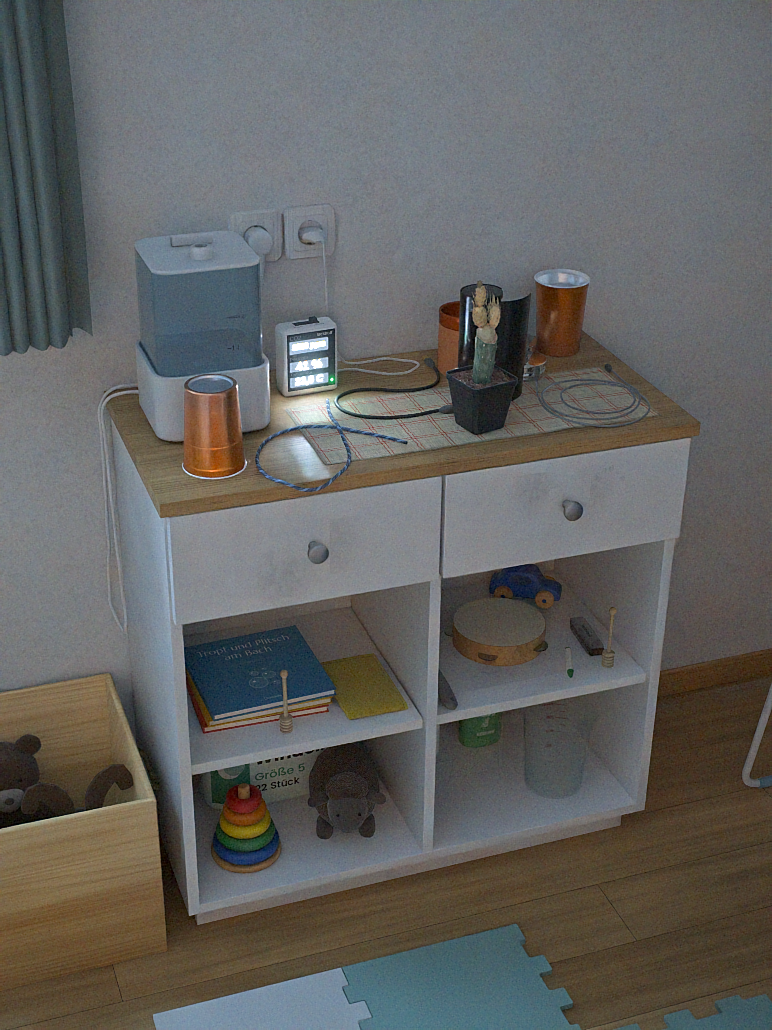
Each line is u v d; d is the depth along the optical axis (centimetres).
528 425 227.7
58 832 226.1
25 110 203.0
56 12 202.9
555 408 233.1
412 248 245.2
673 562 293.1
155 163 225.1
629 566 253.3
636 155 251.2
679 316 268.3
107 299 232.0
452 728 283.3
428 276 248.4
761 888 257.6
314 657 249.7
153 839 232.6
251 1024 229.1
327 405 232.3
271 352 245.1
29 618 251.9
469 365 226.8
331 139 232.5
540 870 261.0
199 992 236.0
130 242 229.2
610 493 230.0
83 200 224.0
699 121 252.3
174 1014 230.7
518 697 246.6
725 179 259.0
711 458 284.9
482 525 224.7
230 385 209.9
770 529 297.7
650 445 228.5
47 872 228.7
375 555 220.7
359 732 238.3
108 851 230.7
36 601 250.9
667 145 252.3
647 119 249.0
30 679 257.1
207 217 231.5
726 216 262.3
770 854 265.1
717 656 308.1
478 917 250.9
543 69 239.0
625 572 255.0
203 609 215.1
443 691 244.5
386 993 234.8
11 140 203.9
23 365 232.2
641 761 260.4
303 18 222.9
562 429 226.4
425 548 223.1
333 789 245.1
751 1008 232.7
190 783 230.4
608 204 253.6
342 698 243.4
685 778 283.5
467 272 250.4
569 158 247.4
